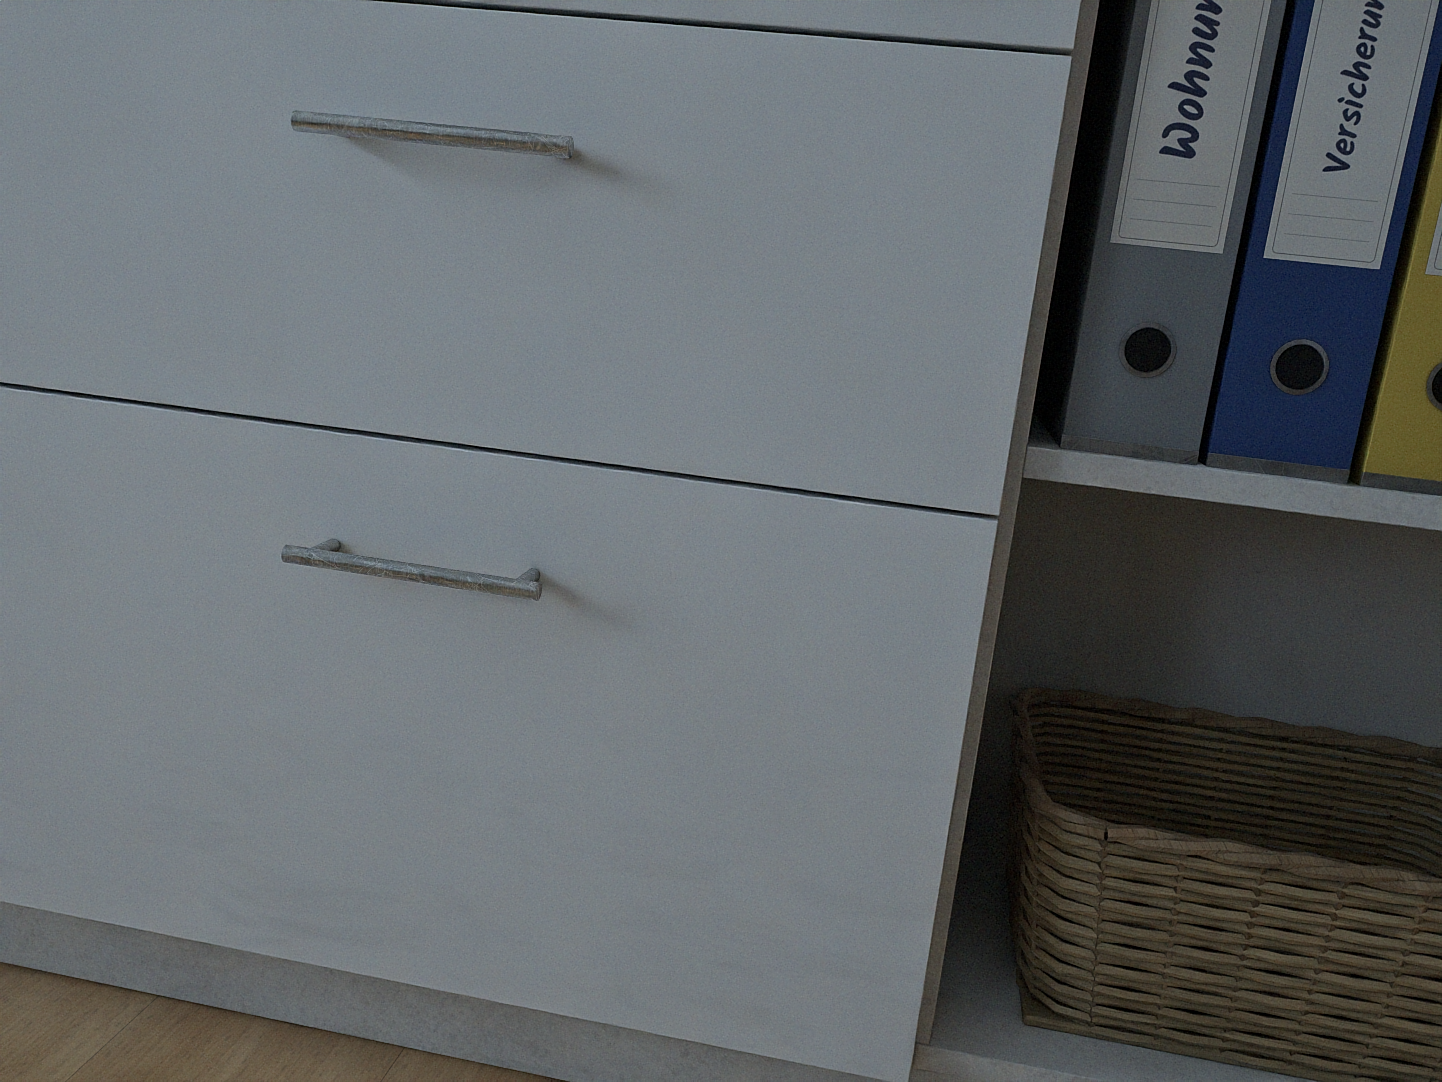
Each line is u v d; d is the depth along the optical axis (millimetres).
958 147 634
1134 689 1002
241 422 736
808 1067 807
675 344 681
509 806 760
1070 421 682
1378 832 957
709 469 692
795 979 751
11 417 762
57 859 827
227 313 723
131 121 708
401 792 771
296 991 865
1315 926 740
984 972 856
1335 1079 769
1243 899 741
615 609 720
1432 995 741
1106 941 770
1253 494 665
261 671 770
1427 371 645
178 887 815
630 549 711
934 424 666
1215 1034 775
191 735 788
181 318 728
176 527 759
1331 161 632
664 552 707
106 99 708
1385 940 732
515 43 661
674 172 661
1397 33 615
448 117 676
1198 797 976
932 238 645
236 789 791
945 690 696
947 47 625
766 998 757
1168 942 760
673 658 720
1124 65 640
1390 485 660
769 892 741
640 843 749
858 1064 756
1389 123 624
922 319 655
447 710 753
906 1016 743
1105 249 660
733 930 751
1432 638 953
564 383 696
